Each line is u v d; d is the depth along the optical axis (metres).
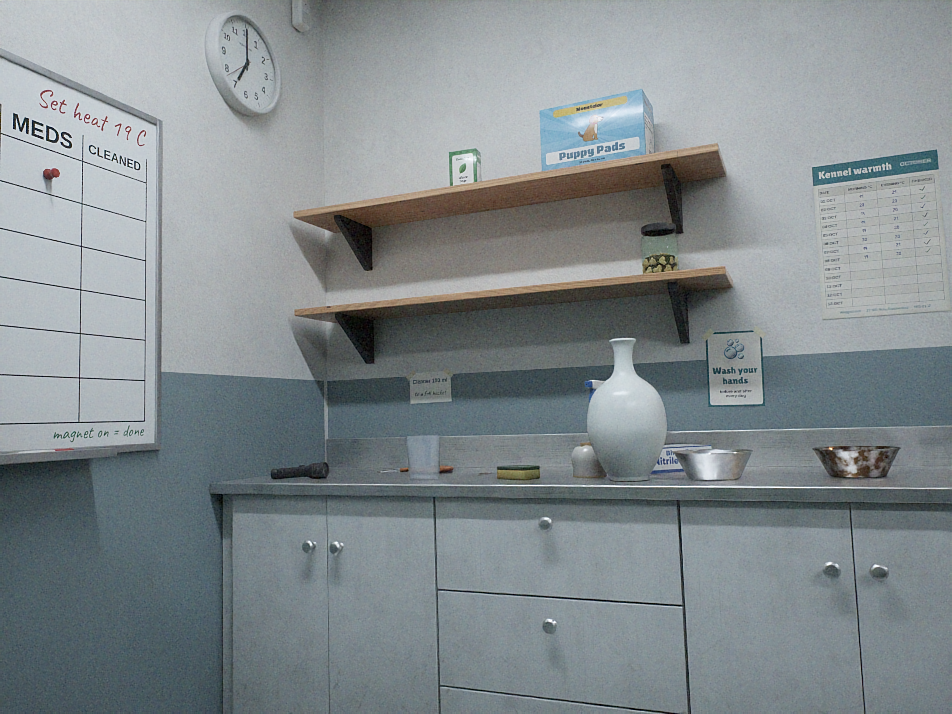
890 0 2.035
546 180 2.153
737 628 1.560
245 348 2.272
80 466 1.730
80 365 1.732
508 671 1.746
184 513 2.009
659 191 2.243
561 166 2.171
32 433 1.614
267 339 2.369
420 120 2.578
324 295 2.671
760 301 2.113
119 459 1.829
